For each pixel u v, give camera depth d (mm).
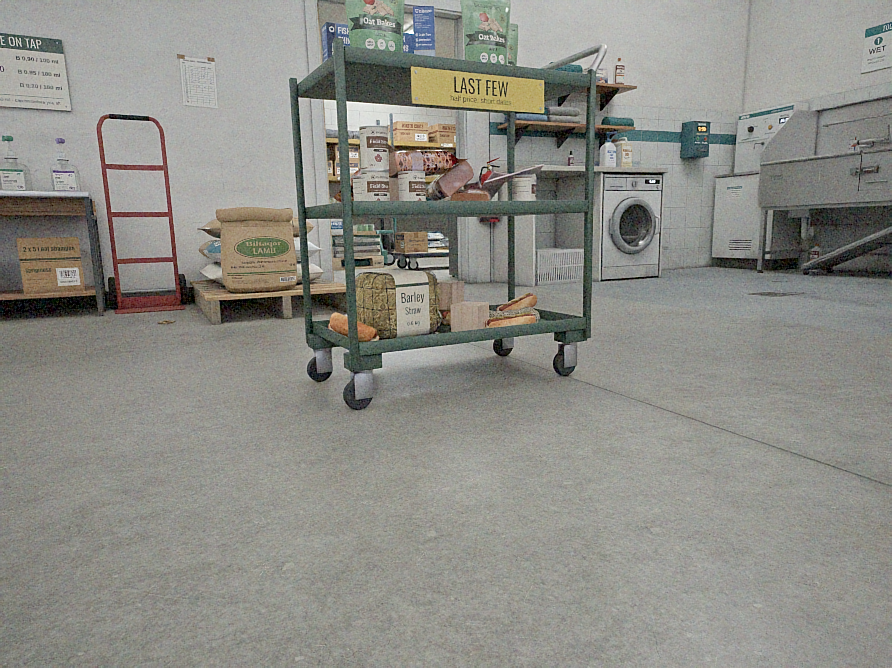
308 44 4338
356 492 1111
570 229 5259
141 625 756
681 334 2592
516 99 1665
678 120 5880
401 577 840
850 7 5265
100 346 2623
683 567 851
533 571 847
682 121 5903
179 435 1450
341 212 1572
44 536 986
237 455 1310
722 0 5914
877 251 5137
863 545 904
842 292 3901
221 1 4085
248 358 2305
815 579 821
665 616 748
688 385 1786
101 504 1094
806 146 5510
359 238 7272
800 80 5684
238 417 1577
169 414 1619
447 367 2081
